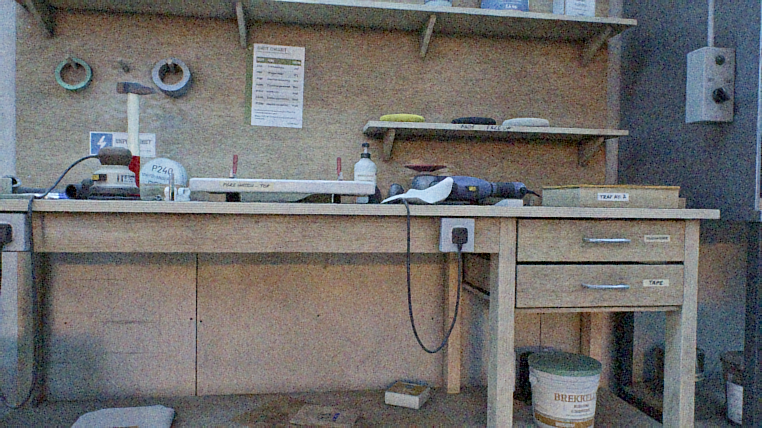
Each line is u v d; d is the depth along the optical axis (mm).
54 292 1765
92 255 1779
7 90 1730
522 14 1741
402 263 1930
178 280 1820
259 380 1868
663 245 1471
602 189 1478
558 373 1547
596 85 1997
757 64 1418
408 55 1893
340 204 1313
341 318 1904
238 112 1815
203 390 1842
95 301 1784
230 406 1739
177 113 1787
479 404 1788
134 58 1764
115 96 1758
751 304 1434
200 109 1797
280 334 1874
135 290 1801
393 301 1929
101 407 1714
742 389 1608
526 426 1618
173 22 1778
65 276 1769
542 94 1968
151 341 1812
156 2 1659
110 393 1798
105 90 1753
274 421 1623
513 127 1778
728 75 1487
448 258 1892
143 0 1644
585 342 1992
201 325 1836
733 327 2128
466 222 1363
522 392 1810
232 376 1855
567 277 1434
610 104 2029
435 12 1710
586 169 2000
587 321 1980
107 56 1752
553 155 1980
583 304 1442
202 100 1798
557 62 1973
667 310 1500
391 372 1934
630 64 1966
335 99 1861
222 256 1840
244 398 1810
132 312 1801
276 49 1827
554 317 2018
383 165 1890
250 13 1745
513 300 1419
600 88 2000
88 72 1719
